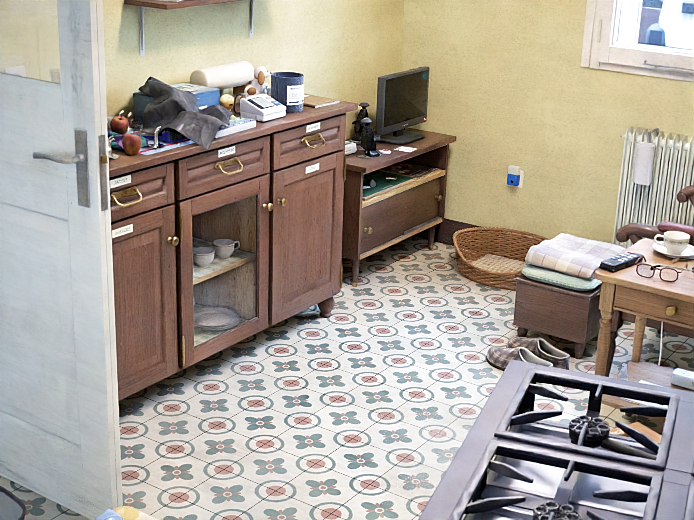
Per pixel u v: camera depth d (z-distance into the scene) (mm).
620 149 4818
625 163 4723
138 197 3415
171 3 3687
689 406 2129
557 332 4223
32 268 2949
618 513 1968
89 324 2862
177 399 3803
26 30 3459
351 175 4671
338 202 4336
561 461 1912
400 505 3220
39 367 3046
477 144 5215
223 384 3924
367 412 3760
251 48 4385
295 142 4023
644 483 1877
